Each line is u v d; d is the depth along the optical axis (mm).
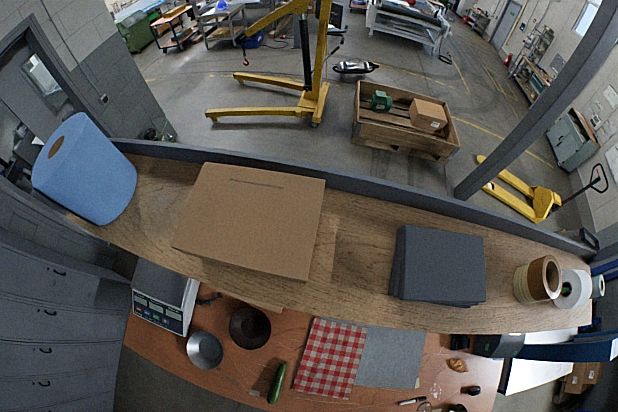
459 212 419
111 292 1374
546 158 2387
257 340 808
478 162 2201
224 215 344
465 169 2208
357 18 4113
